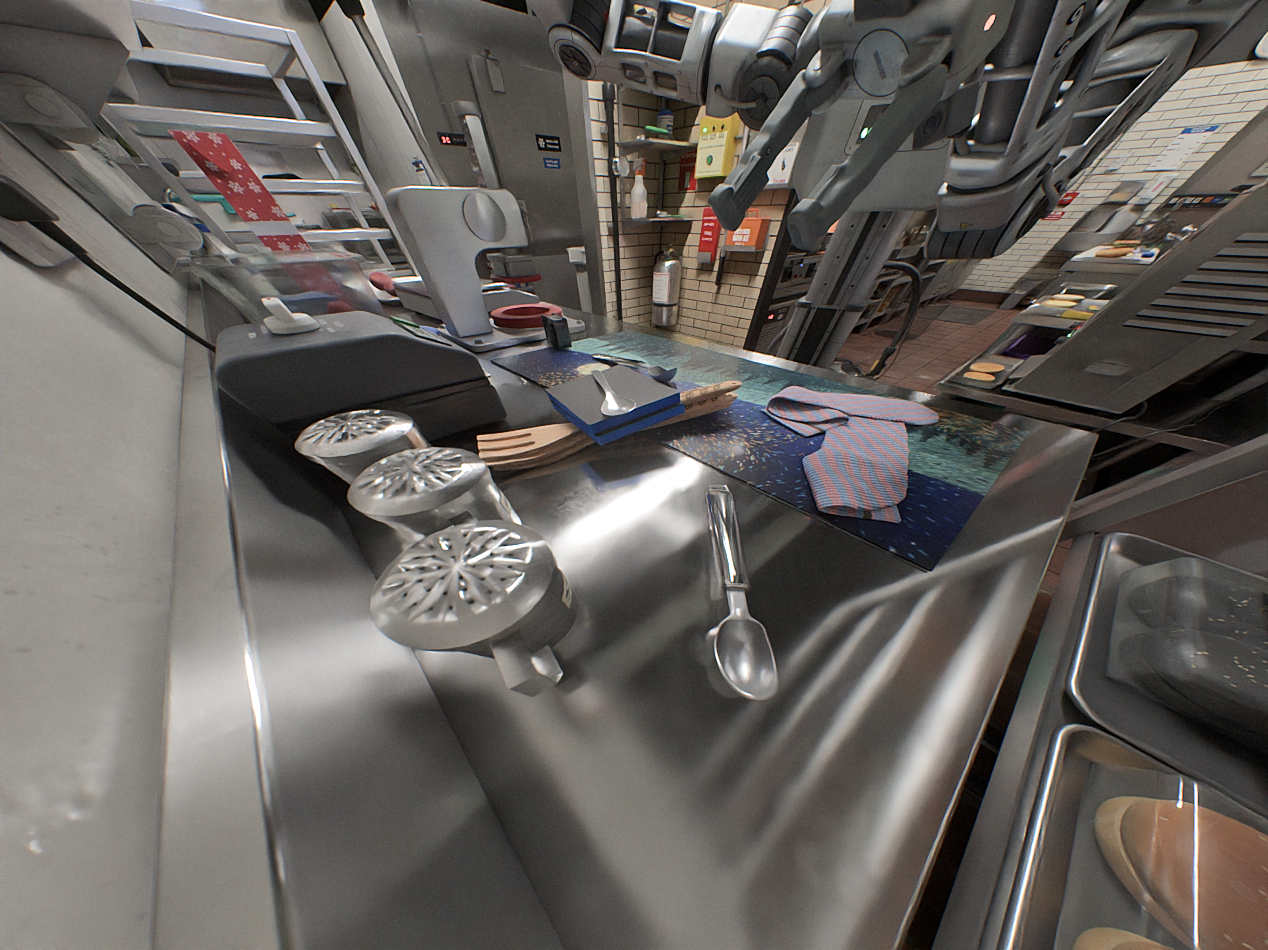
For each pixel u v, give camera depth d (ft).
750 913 0.374
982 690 0.545
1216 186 6.239
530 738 0.501
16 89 1.383
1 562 0.286
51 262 0.716
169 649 0.328
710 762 0.477
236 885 0.211
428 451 0.629
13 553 0.298
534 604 0.403
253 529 0.487
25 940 0.174
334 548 0.667
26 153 1.419
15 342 0.502
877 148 0.592
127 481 0.470
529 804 0.445
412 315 2.628
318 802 0.266
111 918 0.199
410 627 0.365
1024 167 0.906
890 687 0.549
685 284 6.806
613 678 0.564
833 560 0.750
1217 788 0.682
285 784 0.257
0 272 0.608
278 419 0.829
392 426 0.715
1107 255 4.533
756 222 5.003
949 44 0.524
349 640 0.469
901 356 9.243
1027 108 0.760
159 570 0.403
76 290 0.803
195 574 0.395
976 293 14.343
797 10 1.424
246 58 7.175
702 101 1.730
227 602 0.366
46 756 0.225
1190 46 1.013
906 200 1.594
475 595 0.388
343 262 5.145
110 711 0.269
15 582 0.283
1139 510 1.118
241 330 0.871
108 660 0.294
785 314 7.106
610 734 0.503
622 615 0.652
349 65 7.695
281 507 0.616
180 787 0.247
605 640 0.614
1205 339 2.643
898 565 0.737
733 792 0.452
